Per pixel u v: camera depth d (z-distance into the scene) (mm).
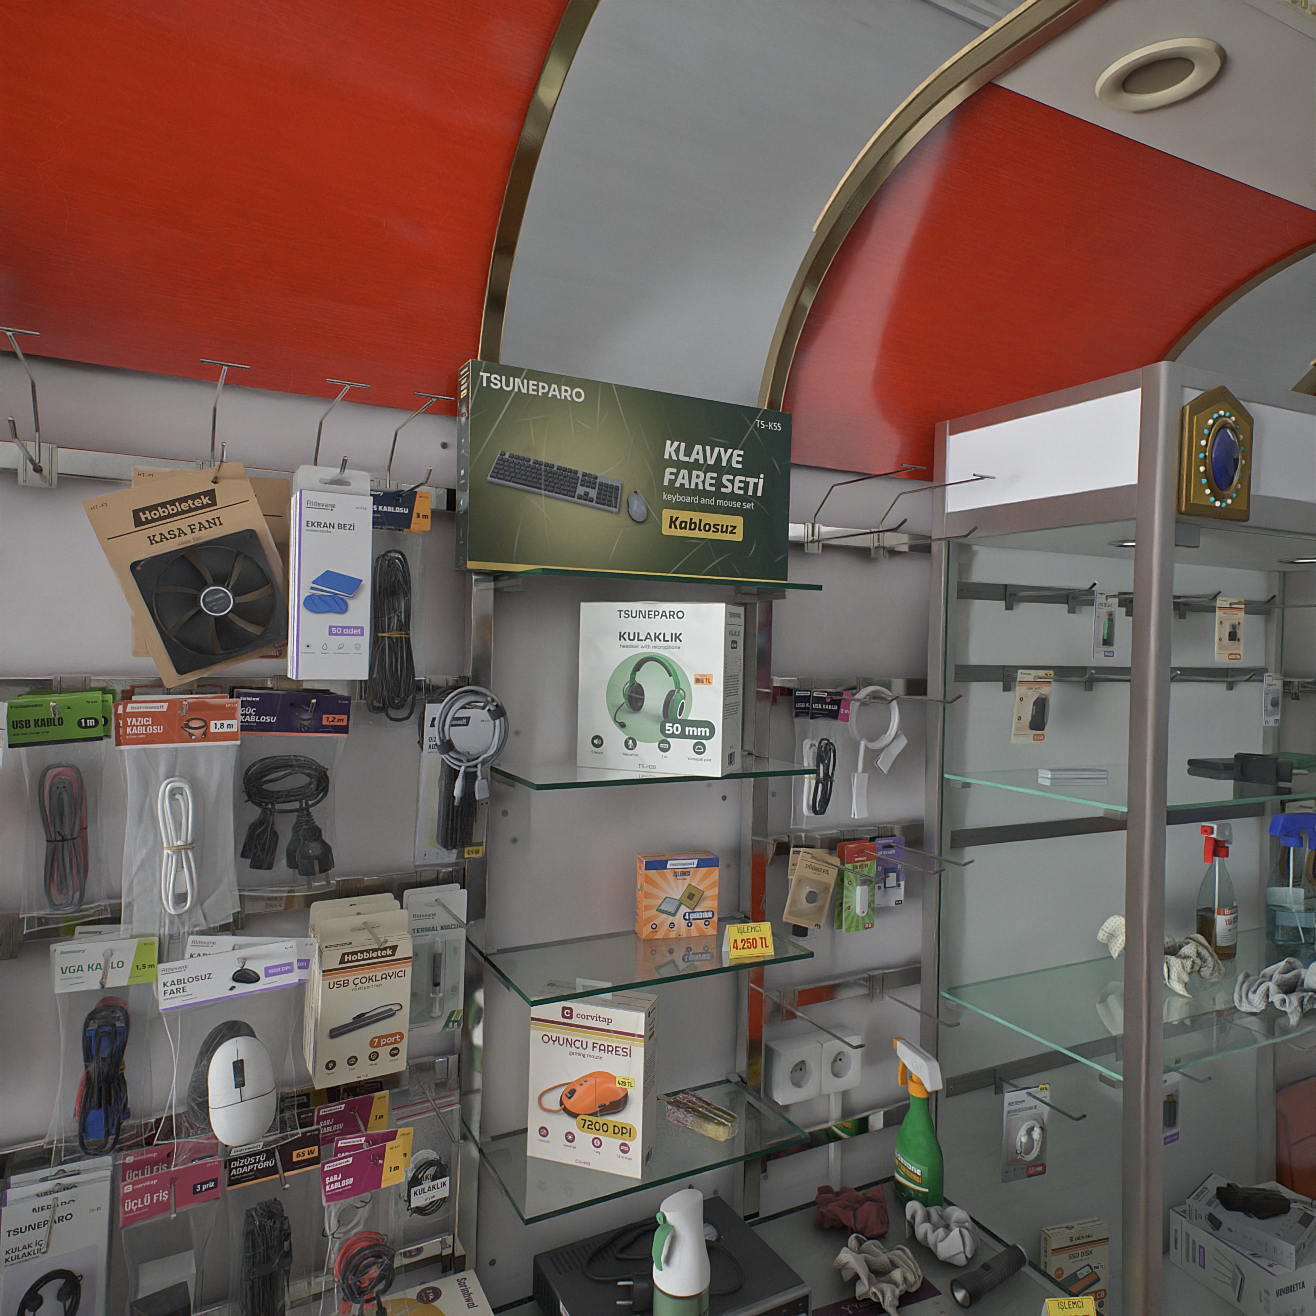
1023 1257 1276
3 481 960
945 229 1290
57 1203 916
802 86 1439
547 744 1244
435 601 1168
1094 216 1319
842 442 1441
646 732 1157
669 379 1342
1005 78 1035
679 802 1342
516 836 1226
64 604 986
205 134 948
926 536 1527
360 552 960
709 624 1128
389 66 946
